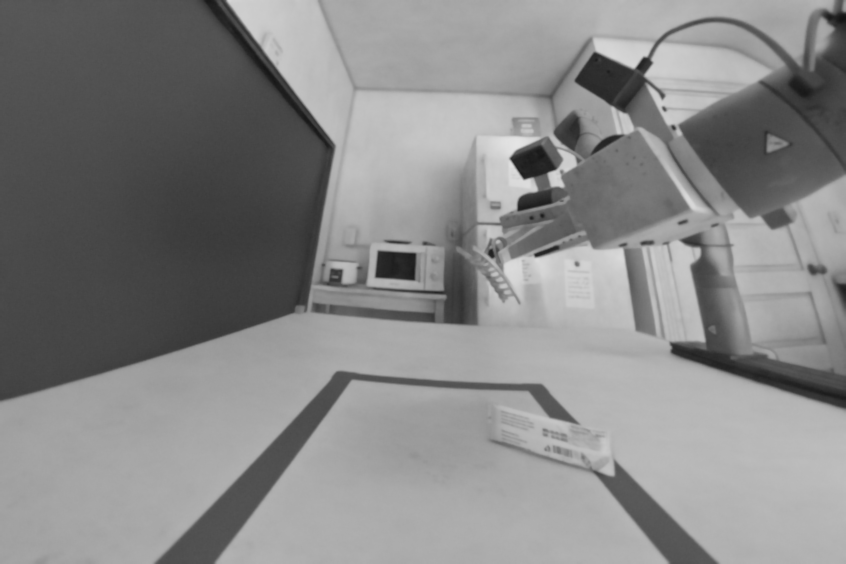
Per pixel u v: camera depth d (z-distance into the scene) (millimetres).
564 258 1380
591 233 185
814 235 1332
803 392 397
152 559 150
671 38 1868
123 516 176
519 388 505
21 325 295
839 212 1374
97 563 138
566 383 529
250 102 776
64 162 351
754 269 1294
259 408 373
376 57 2298
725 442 306
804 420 327
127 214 443
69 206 357
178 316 542
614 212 176
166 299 516
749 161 143
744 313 584
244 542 177
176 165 543
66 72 348
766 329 1174
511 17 1841
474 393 481
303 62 1655
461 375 566
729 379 504
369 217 2231
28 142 309
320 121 1953
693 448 302
